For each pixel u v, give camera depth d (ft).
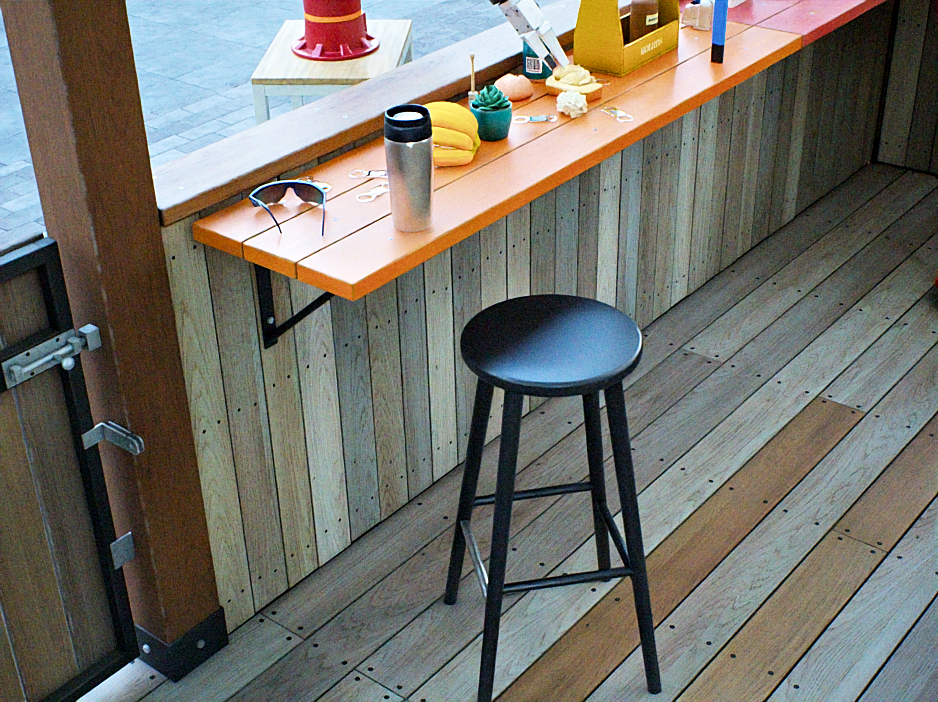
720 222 13.315
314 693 8.829
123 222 7.380
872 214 14.785
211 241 7.703
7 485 7.699
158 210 7.568
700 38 10.355
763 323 12.807
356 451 9.783
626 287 12.204
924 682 8.752
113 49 6.968
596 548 9.513
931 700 8.615
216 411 8.490
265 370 8.736
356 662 9.063
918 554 9.850
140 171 7.360
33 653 8.270
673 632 9.220
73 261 7.490
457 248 9.963
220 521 8.853
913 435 11.148
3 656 8.086
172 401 8.108
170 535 8.467
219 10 22.143
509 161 8.398
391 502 10.350
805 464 10.842
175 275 7.852
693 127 12.253
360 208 7.863
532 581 8.244
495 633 8.304
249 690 8.869
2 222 15.292
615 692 8.756
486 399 8.393
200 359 8.232
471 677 8.910
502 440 7.790
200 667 9.066
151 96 18.711
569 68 9.325
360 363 9.491
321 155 8.412
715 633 9.200
